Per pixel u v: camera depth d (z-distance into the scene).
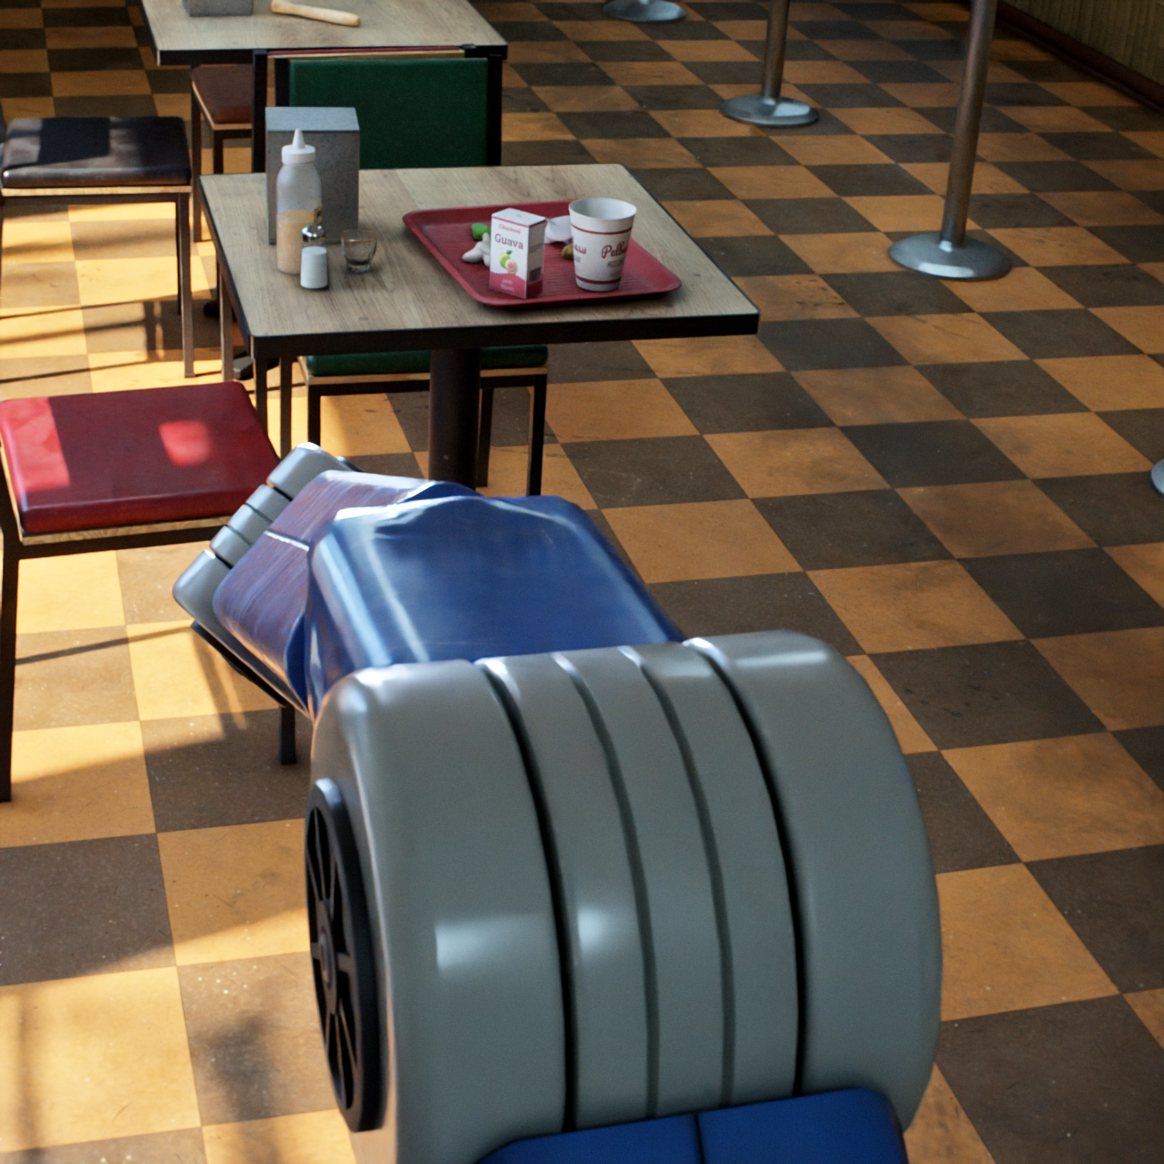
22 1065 2.477
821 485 4.086
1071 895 2.912
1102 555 3.881
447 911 0.307
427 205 3.131
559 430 4.251
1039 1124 2.488
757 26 7.657
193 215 5.111
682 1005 0.315
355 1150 0.360
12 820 2.927
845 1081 0.327
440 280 2.840
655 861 0.317
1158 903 2.905
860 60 7.277
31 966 2.643
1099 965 2.772
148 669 3.318
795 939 0.324
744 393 4.483
